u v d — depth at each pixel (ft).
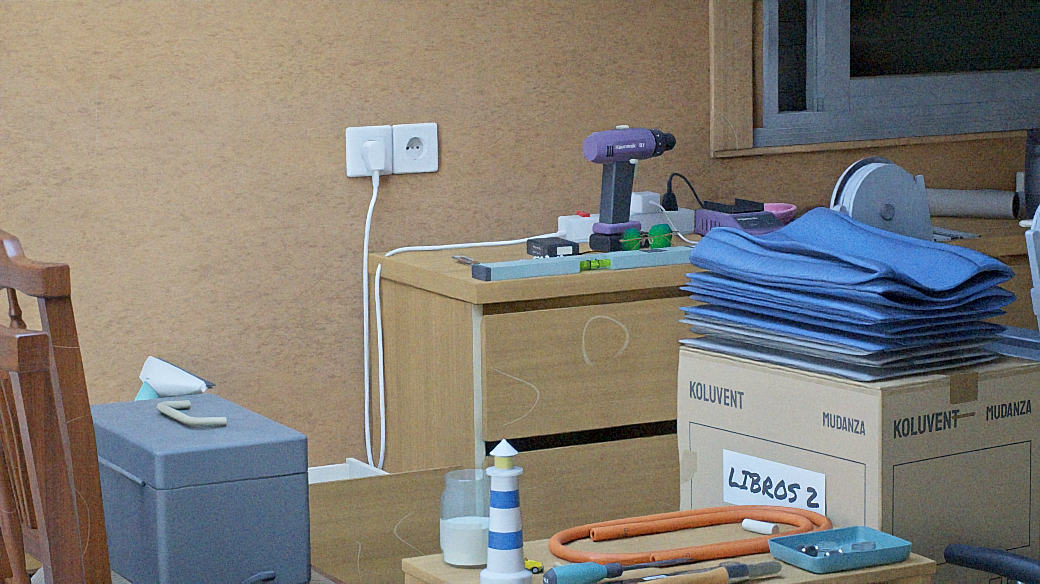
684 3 15.802
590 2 15.515
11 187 14.083
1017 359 11.297
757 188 16.193
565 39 15.471
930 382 10.880
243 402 14.836
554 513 14.119
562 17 15.444
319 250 14.931
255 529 11.486
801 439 11.151
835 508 11.017
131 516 11.602
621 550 10.564
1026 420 11.216
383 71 14.973
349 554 13.448
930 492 10.947
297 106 14.763
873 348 10.786
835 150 16.416
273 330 14.864
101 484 11.943
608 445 14.217
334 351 15.050
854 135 16.439
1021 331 12.318
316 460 15.083
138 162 14.385
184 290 14.596
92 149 14.259
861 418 10.827
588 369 14.104
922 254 11.319
